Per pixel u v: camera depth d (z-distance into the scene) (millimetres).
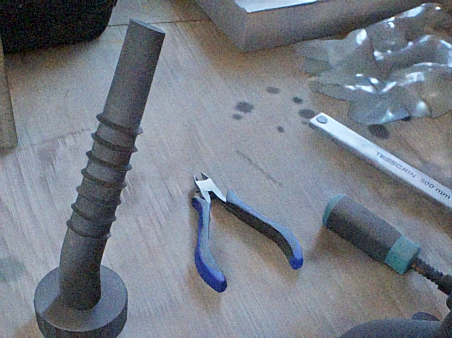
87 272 422
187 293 502
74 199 545
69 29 657
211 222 555
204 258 508
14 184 544
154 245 528
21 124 592
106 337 456
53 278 460
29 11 621
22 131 587
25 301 473
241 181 595
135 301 489
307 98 696
